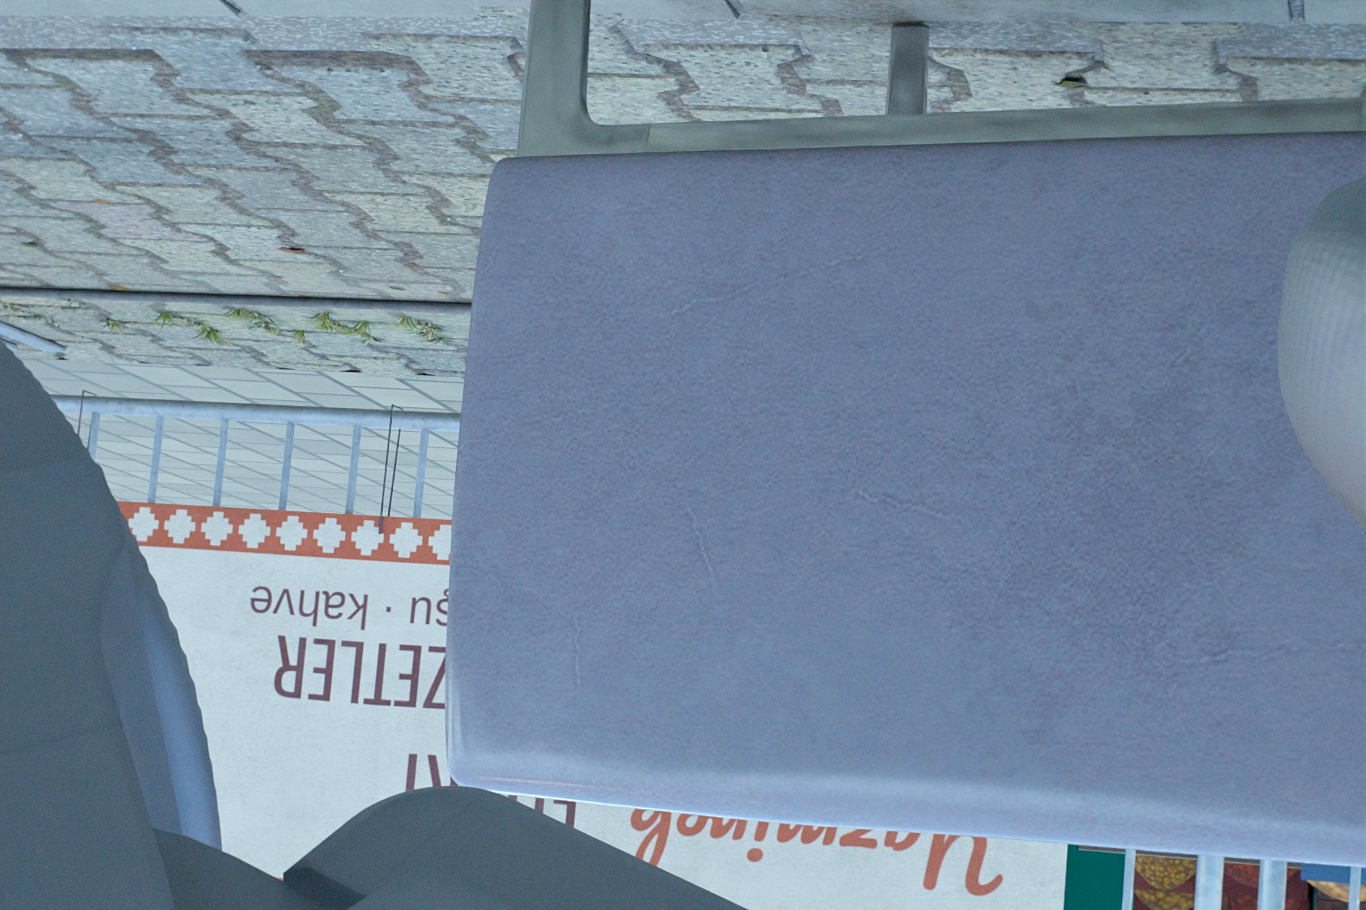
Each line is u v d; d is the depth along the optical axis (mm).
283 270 3958
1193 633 1603
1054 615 1641
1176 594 1610
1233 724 1587
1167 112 1674
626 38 2635
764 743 1711
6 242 3926
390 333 4429
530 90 1872
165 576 4444
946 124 1736
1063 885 4017
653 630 1753
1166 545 1617
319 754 4338
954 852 4064
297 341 4604
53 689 71
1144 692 1611
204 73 2883
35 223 3765
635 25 2590
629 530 1769
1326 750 1563
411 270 3882
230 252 3857
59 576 75
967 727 1656
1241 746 1584
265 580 4401
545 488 1801
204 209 3577
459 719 1811
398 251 3751
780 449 1732
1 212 3711
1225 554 1601
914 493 1689
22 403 90
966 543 1670
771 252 1757
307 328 4449
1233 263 1625
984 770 1648
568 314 1814
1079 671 1630
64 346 4867
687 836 4169
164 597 4439
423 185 3333
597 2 2516
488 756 1799
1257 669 1585
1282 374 165
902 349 1708
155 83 2946
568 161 1837
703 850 4159
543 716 1782
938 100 2748
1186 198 1644
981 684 1655
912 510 1688
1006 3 2413
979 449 1675
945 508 1679
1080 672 1629
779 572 1721
